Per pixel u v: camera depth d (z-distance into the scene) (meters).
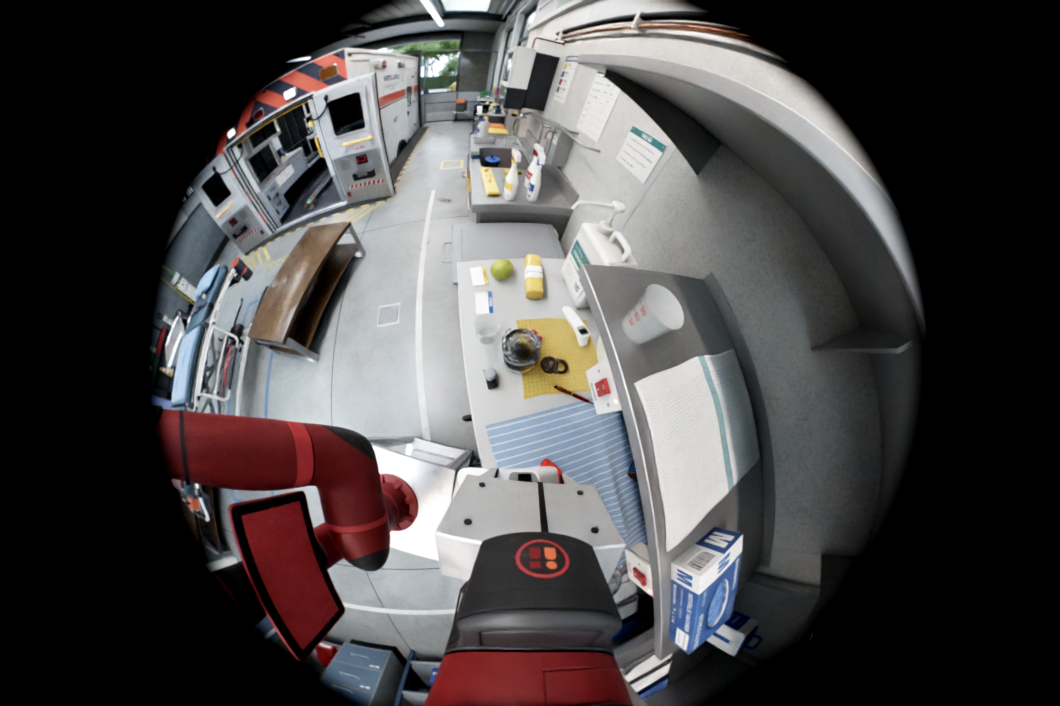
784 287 0.248
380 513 0.268
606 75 0.145
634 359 0.305
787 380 0.269
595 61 0.117
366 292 1.487
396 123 1.810
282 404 0.989
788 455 0.250
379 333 1.417
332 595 0.116
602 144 0.634
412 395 1.349
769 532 0.237
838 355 0.148
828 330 0.166
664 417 0.280
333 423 1.115
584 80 0.499
